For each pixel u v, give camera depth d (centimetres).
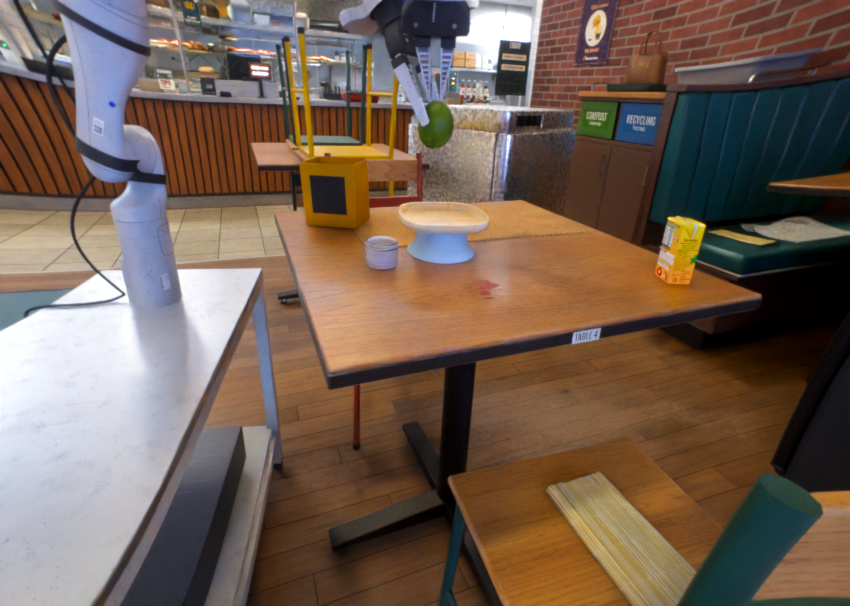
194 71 800.9
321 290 72.3
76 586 44.1
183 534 89.7
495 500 73.7
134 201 87.5
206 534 89.8
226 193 426.6
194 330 86.5
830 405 127.8
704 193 233.4
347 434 155.4
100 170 82.2
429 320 64.4
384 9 68.8
